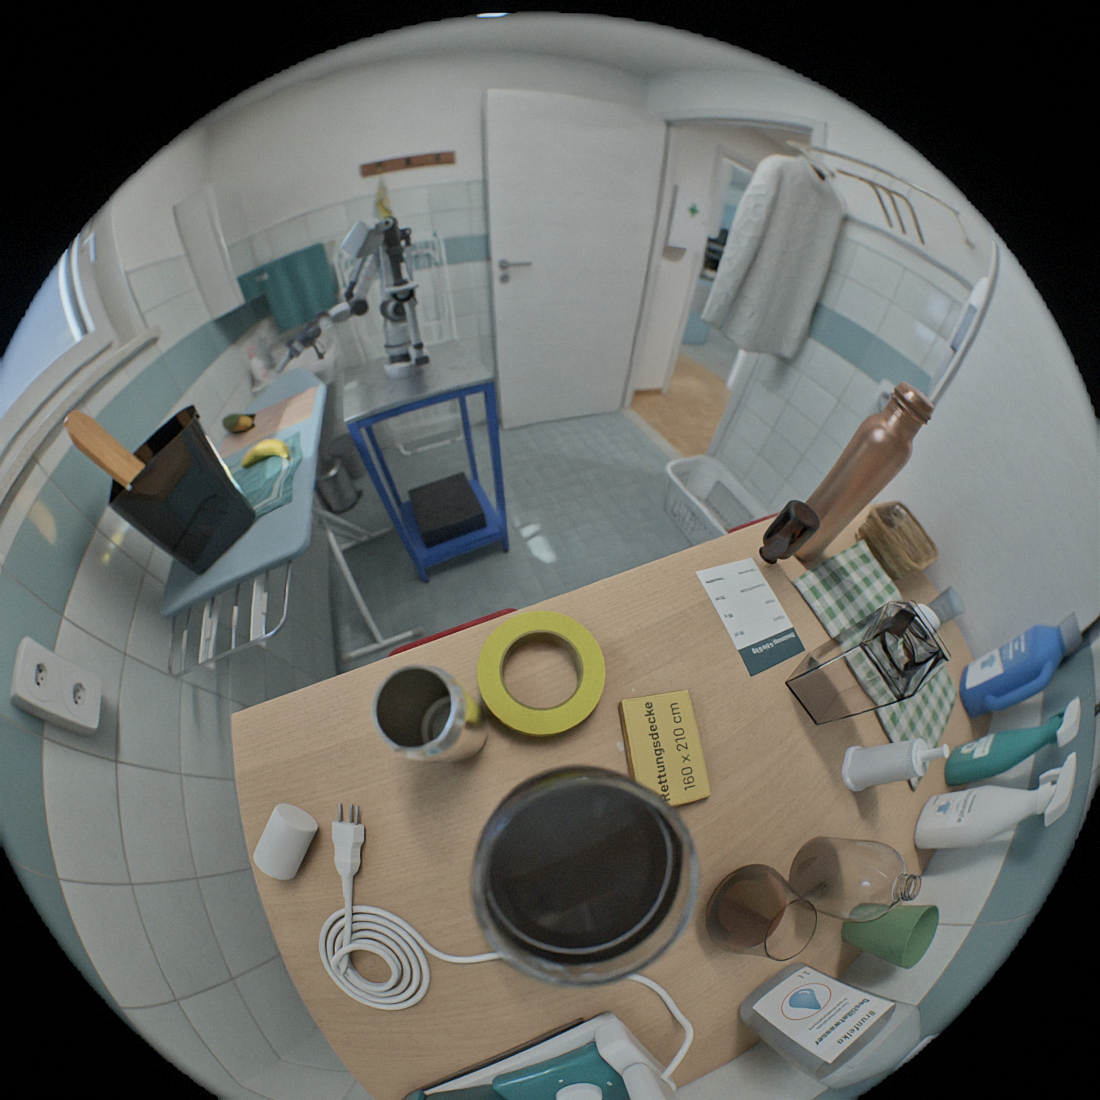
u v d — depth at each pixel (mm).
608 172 777
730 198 2206
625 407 2249
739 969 170
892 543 354
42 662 119
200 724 463
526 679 323
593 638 320
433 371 836
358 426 747
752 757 280
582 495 1747
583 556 1539
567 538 1592
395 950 184
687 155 738
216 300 563
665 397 2409
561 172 764
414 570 1489
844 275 523
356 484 1805
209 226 311
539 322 1480
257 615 438
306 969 160
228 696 584
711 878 225
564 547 1565
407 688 241
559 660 333
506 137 562
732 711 305
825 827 234
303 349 586
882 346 564
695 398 2450
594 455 1933
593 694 292
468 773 277
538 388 1859
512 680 322
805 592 371
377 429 1840
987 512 249
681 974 176
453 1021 152
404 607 1392
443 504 1358
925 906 95
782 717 299
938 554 348
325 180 547
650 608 364
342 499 1616
